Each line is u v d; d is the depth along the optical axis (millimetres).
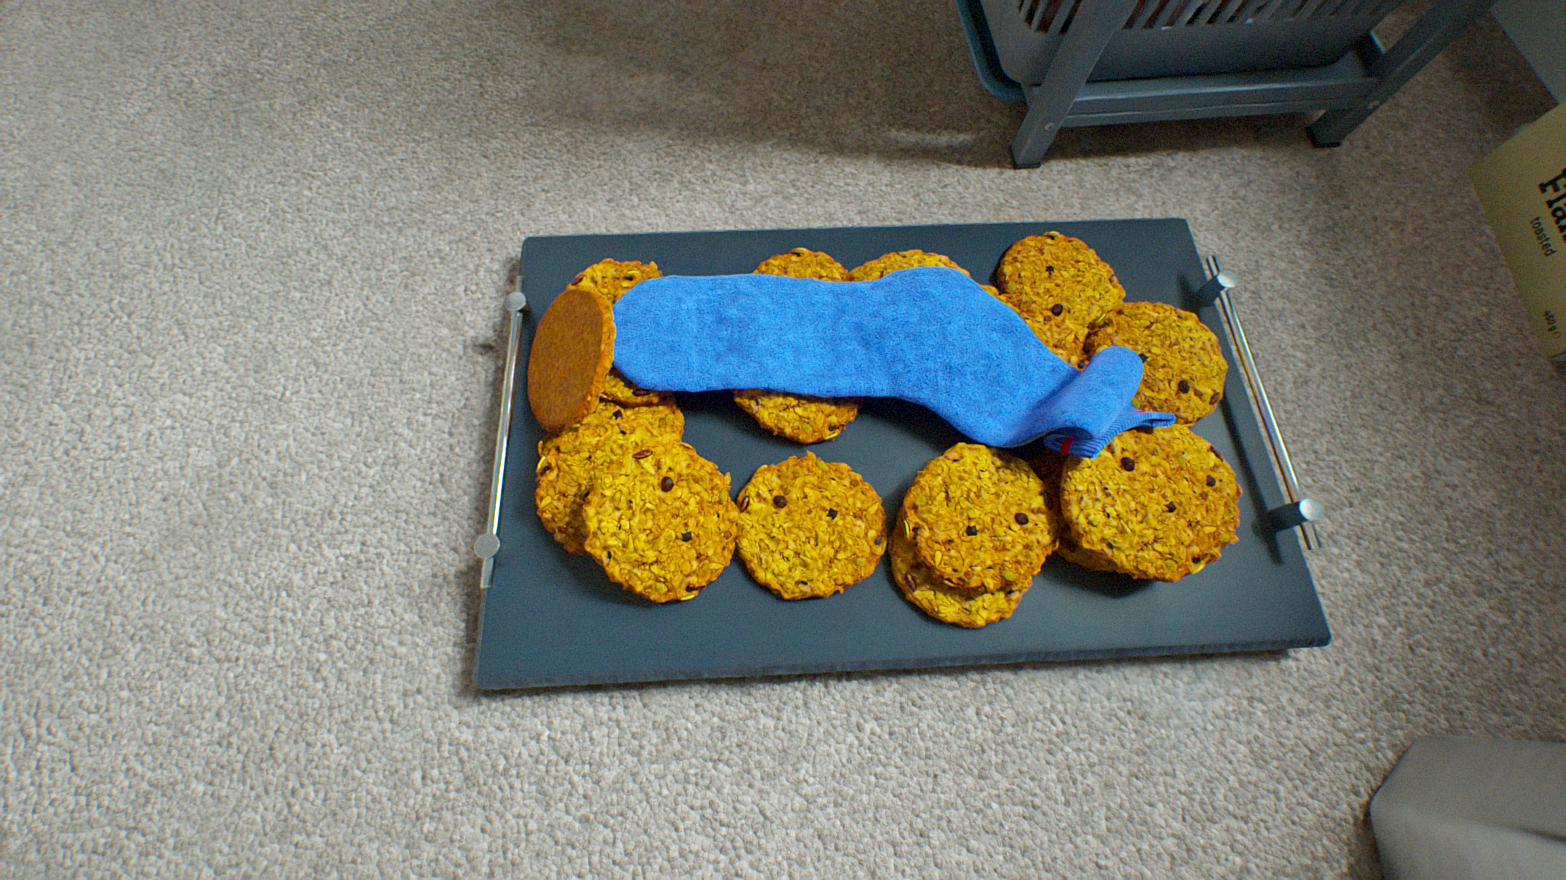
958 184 563
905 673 415
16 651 411
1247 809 390
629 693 408
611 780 390
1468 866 328
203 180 552
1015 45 507
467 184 555
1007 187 563
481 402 480
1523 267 529
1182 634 399
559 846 377
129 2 630
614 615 397
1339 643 426
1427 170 578
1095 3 432
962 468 407
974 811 387
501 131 577
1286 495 463
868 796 389
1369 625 431
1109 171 571
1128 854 380
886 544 411
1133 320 457
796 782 391
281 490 453
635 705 405
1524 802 317
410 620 422
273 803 383
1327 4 485
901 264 460
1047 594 406
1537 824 304
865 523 410
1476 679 419
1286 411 488
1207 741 403
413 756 393
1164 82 538
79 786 384
